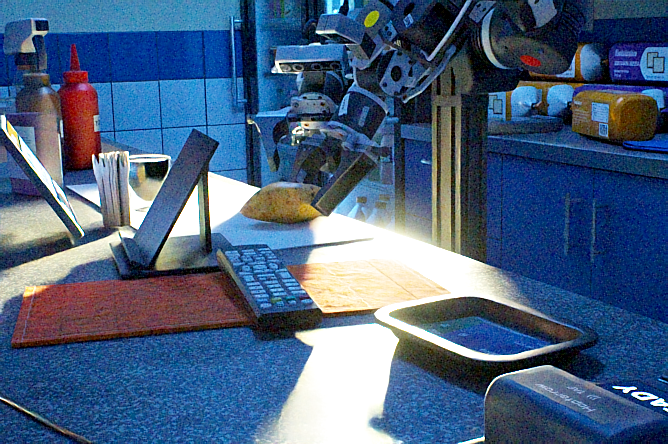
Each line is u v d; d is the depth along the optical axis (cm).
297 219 112.8
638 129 230.0
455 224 144.7
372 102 115.1
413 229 302.2
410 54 115.6
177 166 98.8
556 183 238.4
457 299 74.6
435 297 74.6
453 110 142.6
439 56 114.8
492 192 262.7
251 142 419.2
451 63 137.3
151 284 85.9
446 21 114.1
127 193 113.3
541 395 40.4
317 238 105.3
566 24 126.9
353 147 111.7
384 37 114.6
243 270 81.7
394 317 71.3
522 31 124.9
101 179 114.6
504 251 260.7
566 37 126.5
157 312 77.0
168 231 88.5
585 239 231.1
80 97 165.9
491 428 42.5
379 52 115.1
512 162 253.4
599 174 224.4
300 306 73.0
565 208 229.7
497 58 133.6
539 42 125.5
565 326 66.9
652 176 208.6
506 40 128.5
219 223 115.0
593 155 224.3
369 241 104.3
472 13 112.1
